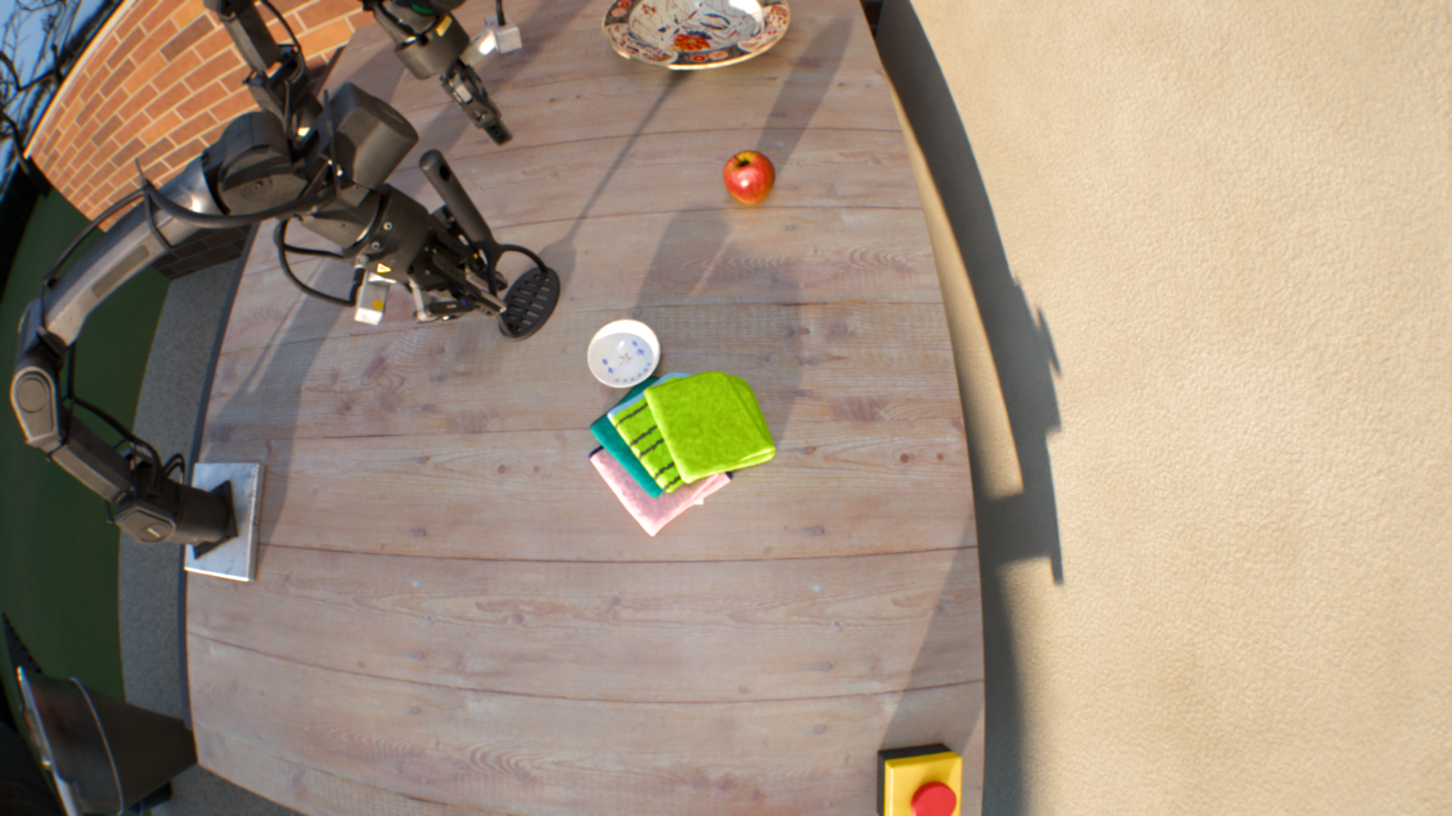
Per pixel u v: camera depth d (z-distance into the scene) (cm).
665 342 59.4
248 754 48.0
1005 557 69.5
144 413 150.2
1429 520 7.8
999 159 63.1
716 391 56.2
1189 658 32.7
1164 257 36.0
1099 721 44.1
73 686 64.5
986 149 66.2
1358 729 10.5
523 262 63.3
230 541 54.0
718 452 53.1
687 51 70.9
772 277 61.0
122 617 128.1
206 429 60.3
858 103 68.2
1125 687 40.9
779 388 57.4
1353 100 8.9
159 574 132.5
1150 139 34.3
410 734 49.2
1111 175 41.2
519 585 53.2
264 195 29.3
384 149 34.2
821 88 69.2
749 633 51.1
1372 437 15.4
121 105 74.3
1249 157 23.4
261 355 62.7
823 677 49.5
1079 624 50.5
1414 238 7.1
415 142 36.1
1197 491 33.9
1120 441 44.7
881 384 57.0
